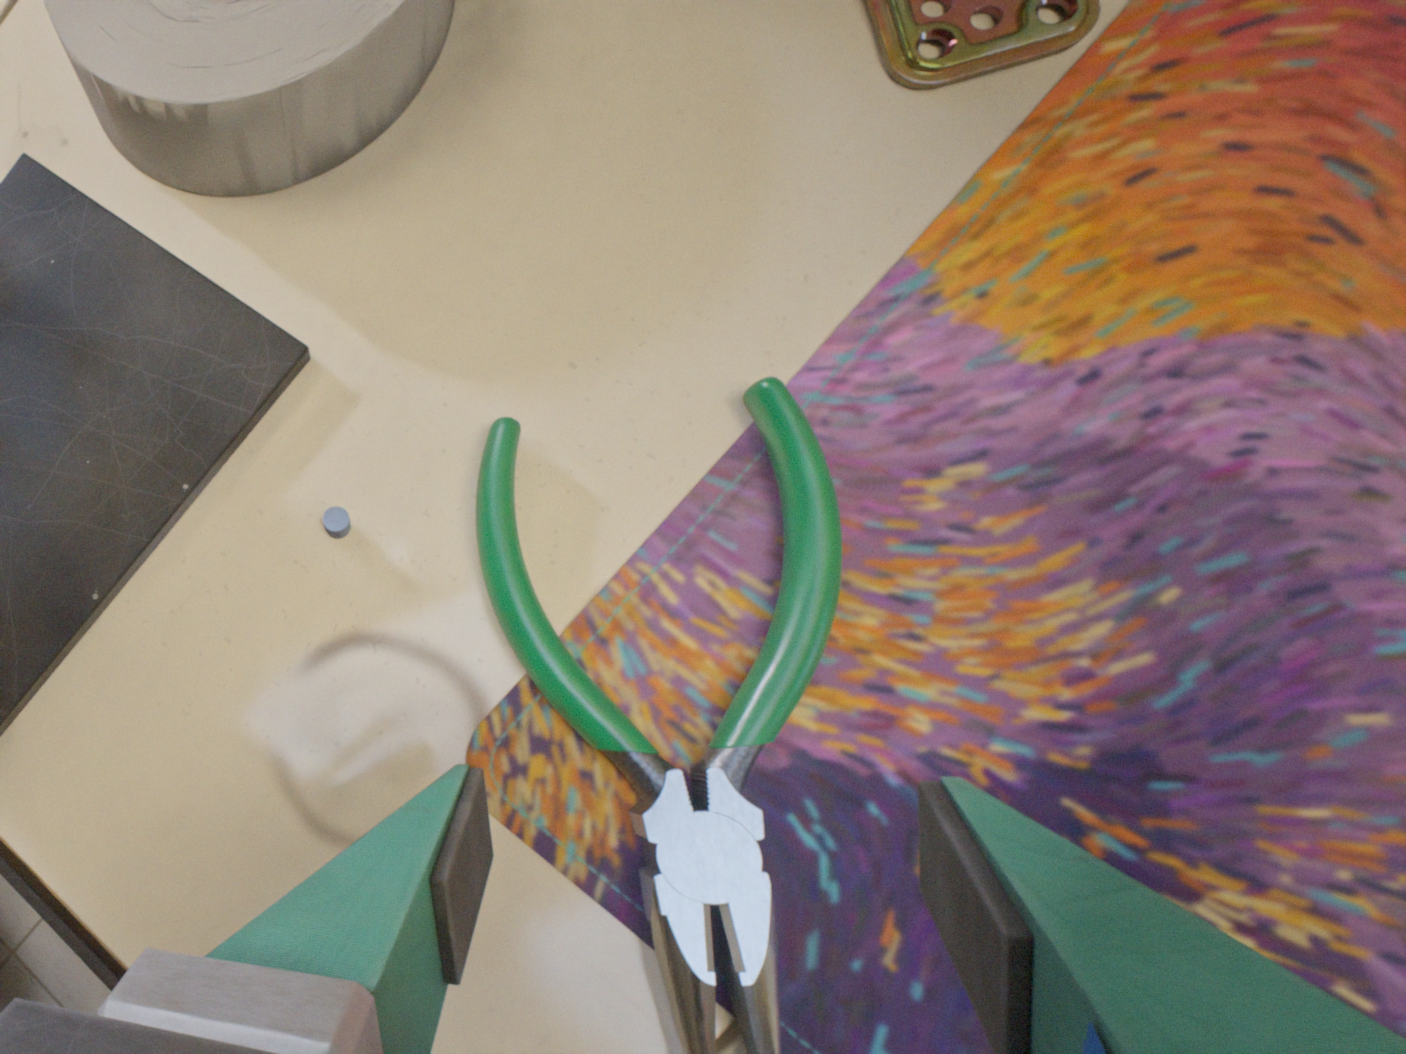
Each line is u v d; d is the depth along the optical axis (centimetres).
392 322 21.7
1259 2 16.9
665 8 20.4
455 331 21.2
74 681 23.4
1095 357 17.2
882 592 17.9
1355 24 16.4
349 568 21.4
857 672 17.9
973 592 17.4
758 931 17.0
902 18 18.6
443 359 21.2
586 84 20.8
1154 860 16.2
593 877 19.0
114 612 23.2
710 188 19.8
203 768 22.1
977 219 18.0
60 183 24.1
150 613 22.9
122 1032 7.8
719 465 19.0
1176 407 16.7
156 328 22.8
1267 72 16.8
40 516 23.3
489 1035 19.5
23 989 103.8
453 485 20.9
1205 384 16.6
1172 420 16.7
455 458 20.9
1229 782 16.0
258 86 19.4
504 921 19.6
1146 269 17.1
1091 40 17.8
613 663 19.3
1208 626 16.3
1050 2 17.9
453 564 20.7
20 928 104.7
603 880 19.0
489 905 19.7
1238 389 16.5
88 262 23.6
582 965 19.0
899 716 17.6
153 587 23.0
